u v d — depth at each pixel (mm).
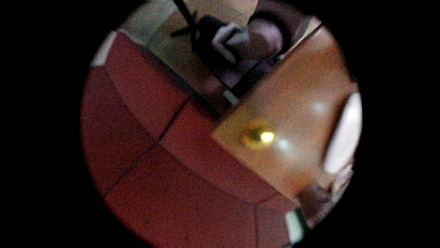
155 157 414
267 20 114
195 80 785
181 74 774
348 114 71
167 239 151
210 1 474
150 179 316
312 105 86
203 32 395
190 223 275
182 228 233
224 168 503
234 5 485
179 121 431
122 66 346
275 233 434
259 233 390
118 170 220
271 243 312
